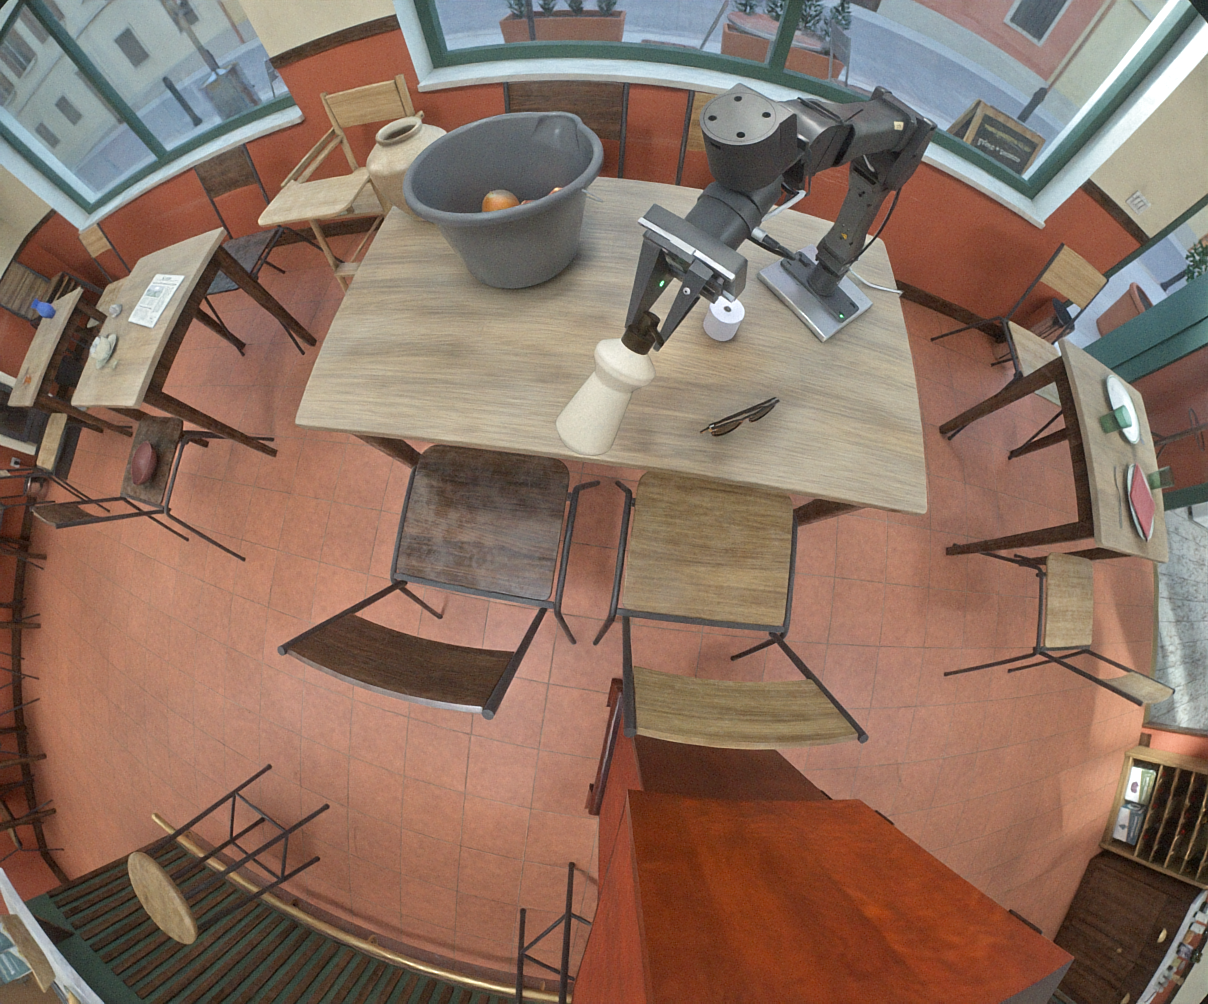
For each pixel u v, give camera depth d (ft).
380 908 3.567
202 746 3.955
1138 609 4.046
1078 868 2.957
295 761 3.995
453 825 3.889
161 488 3.177
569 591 4.439
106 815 3.408
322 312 5.270
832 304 2.258
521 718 4.169
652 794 1.741
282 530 4.600
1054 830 3.323
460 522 3.067
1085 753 3.590
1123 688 1.731
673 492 3.094
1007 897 3.126
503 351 2.294
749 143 0.664
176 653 4.233
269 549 4.551
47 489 4.835
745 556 2.994
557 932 3.560
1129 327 3.588
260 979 1.849
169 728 3.974
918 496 2.101
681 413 2.204
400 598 4.432
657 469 2.172
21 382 2.681
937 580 4.374
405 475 4.716
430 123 3.634
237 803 3.798
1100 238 2.297
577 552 4.520
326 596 4.434
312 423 2.234
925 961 0.512
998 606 4.264
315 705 4.161
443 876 3.728
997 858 3.380
